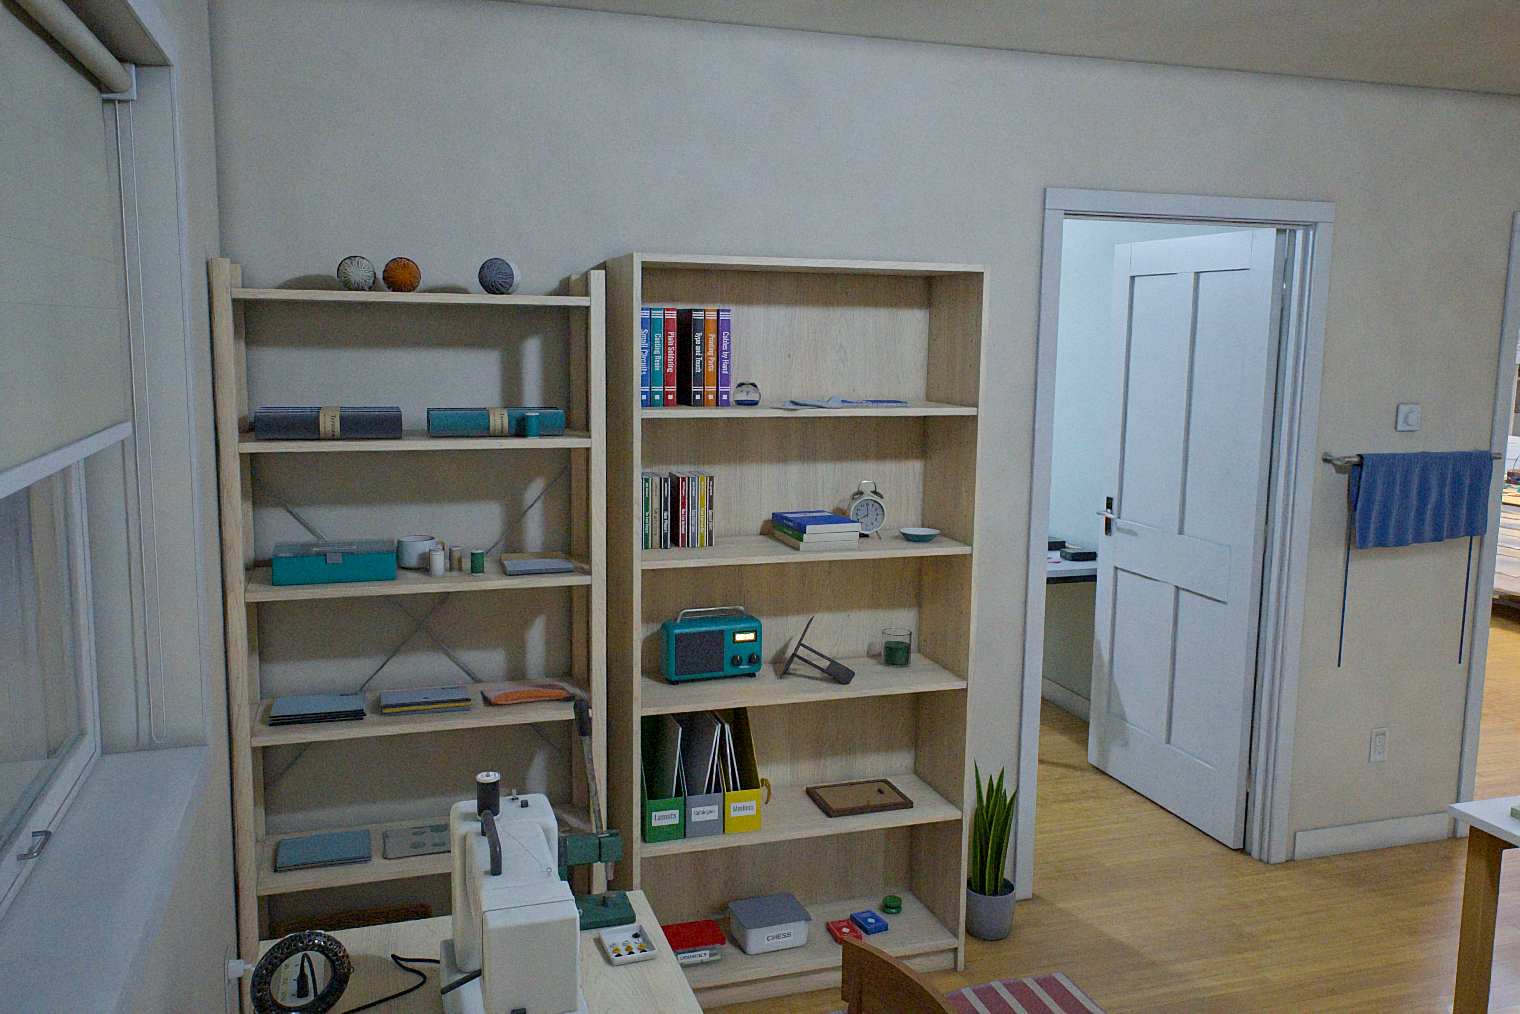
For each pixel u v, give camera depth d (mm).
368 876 2768
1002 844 3466
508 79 2925
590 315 2755
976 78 3299
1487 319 3961
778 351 3199
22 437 1468
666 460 3144
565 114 2977
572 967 1392
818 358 3236
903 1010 1797
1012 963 3319
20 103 1531
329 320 2872
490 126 2927
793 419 3237
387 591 2697
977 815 3443
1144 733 4503
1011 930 3500
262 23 2747
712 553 2971
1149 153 3495
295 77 2782
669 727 3088
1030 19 2987
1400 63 3428
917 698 3458
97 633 2170
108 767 2136
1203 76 3516
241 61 2744
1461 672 4131
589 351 2778
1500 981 3280
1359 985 3243
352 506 2944
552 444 2767
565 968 1390
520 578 2796
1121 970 3293
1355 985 3243
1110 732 4708
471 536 3042
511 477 3053
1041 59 3351
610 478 3075
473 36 2888
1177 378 4262
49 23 1576
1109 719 4712
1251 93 3573
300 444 2600
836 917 3375
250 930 2701
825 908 3426
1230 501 4040
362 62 2821
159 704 2217
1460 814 2460
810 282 3201
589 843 1941
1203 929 3528
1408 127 3763
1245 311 3948
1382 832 4105
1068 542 5505
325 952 1513
